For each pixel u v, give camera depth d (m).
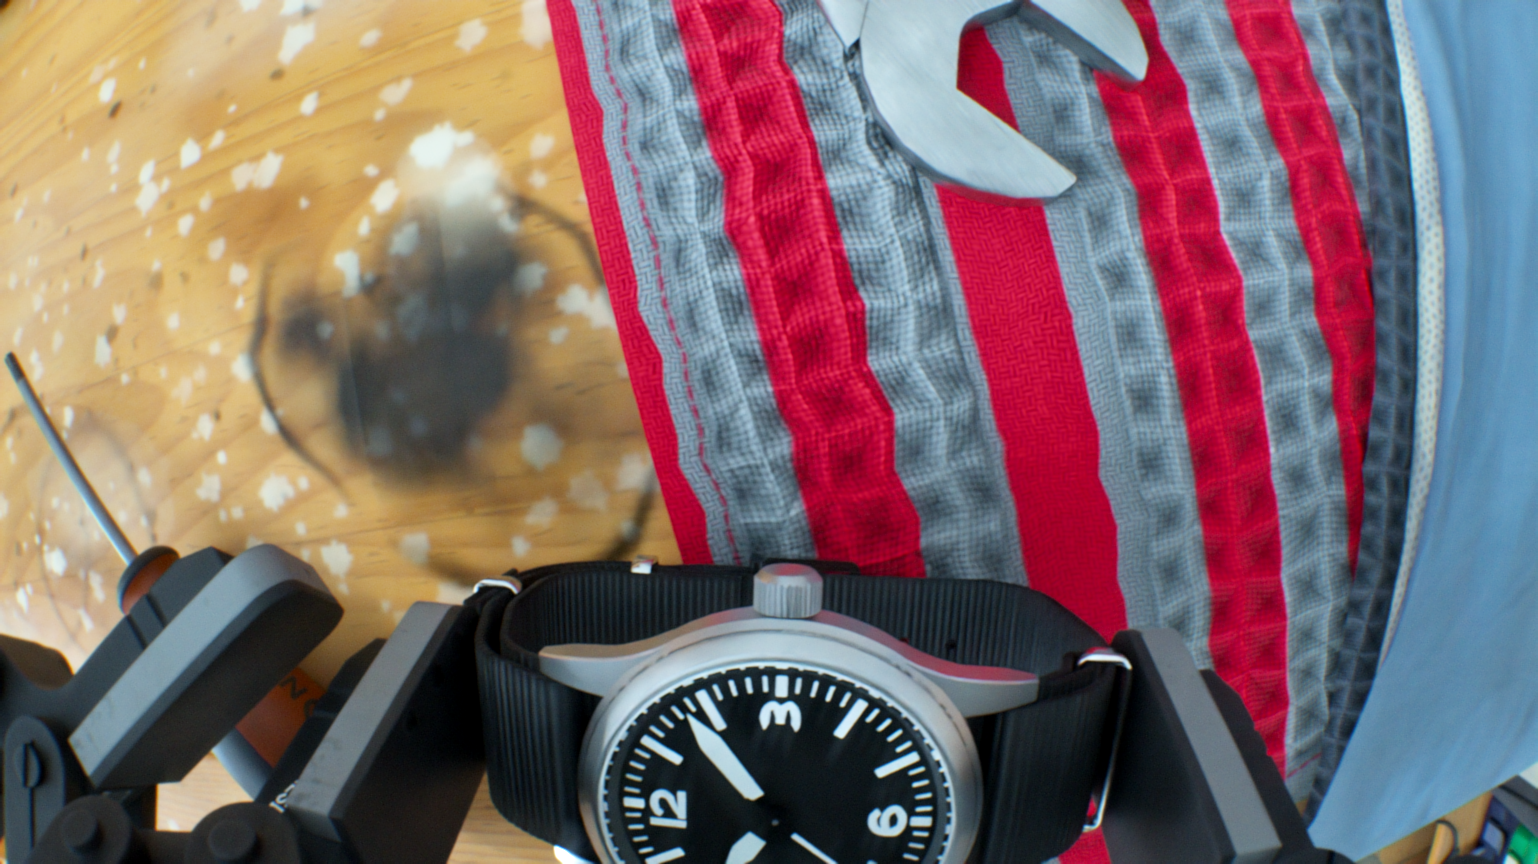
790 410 0.122
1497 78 0.094
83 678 0.066
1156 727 0.075
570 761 0.077
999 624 0.117
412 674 0.078
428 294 0.127
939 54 0.106
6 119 0.133
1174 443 0.118
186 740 0.074
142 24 0.127
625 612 0.118
